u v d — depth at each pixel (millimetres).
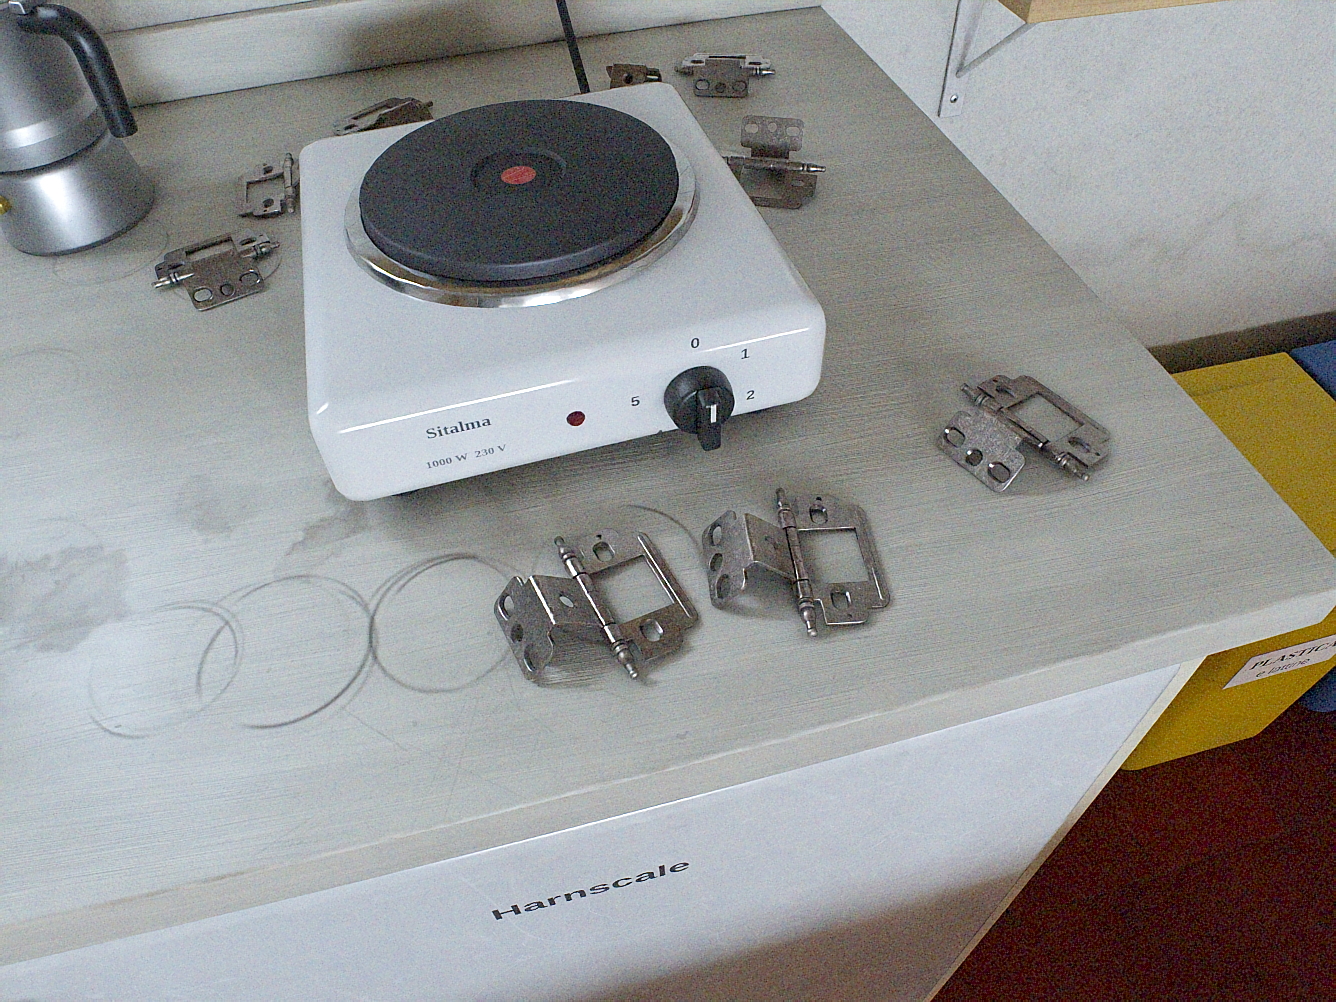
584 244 376
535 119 449
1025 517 374
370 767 311
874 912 558
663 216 401
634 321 364
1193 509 374
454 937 405
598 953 476
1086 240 1002
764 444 406
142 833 297
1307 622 364
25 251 524
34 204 503
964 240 504
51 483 404
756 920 505
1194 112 909
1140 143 922
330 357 355
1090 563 358
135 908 287
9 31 444
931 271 486
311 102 642
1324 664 1082
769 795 374
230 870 288
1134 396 419
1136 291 1083
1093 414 412
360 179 434
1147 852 1154
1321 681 1228
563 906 410
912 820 445
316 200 433
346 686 332
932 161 561
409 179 415
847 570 359
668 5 695
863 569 359
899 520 375
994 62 814
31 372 456
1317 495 970
